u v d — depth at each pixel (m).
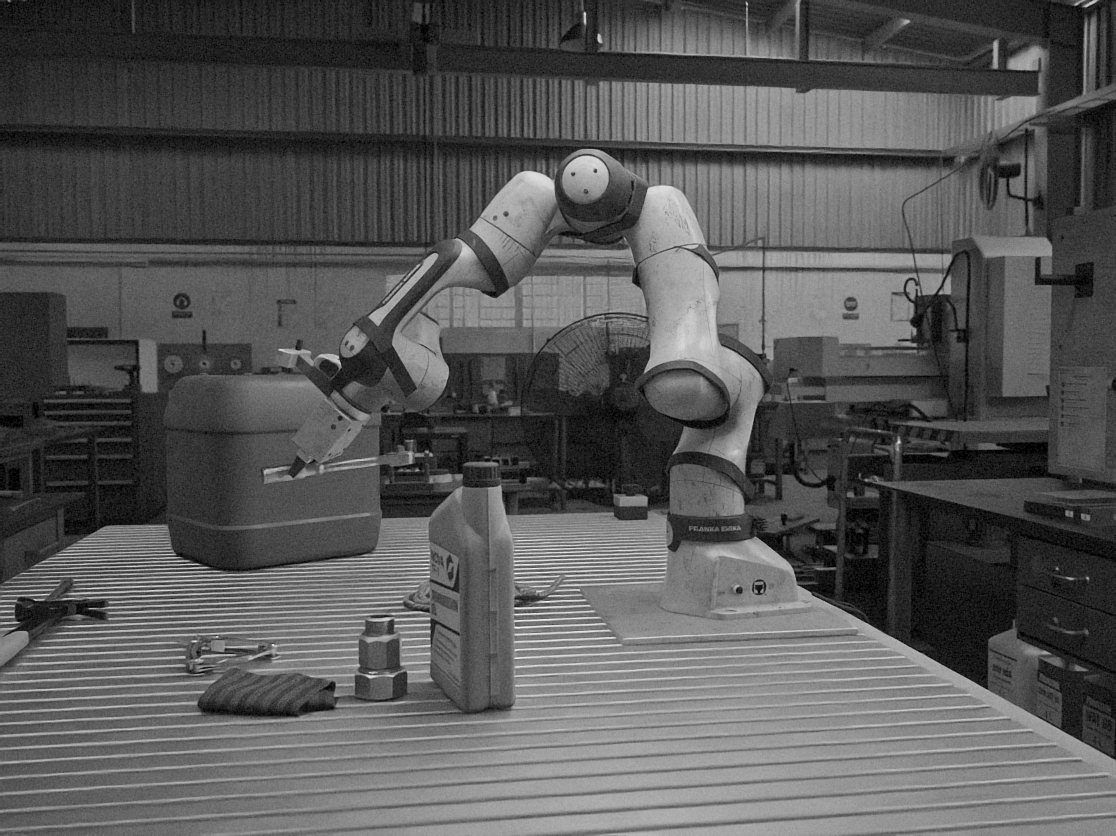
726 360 1.489
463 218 11.365
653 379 1.452
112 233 10.817
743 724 1.072
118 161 10.793
